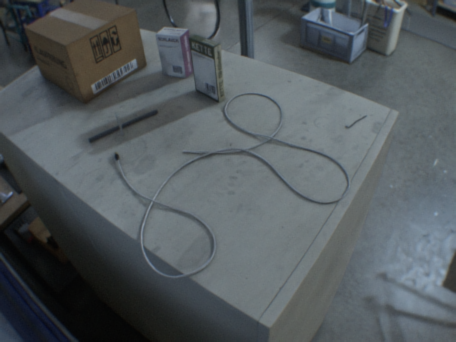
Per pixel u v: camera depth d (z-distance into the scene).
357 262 2.048
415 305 1.807
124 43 0.933
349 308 1.859
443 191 2.330
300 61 3.548
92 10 0.943
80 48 0.836
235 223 0.647
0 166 1.555
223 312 0.599
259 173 0.721
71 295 2.021
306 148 0.754
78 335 1.728
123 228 0.655
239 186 0.703
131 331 1.862
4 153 1.070
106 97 0.942
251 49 2.870
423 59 3.546
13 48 4.572
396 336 1.704
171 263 0.601
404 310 1.799
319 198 0.669
